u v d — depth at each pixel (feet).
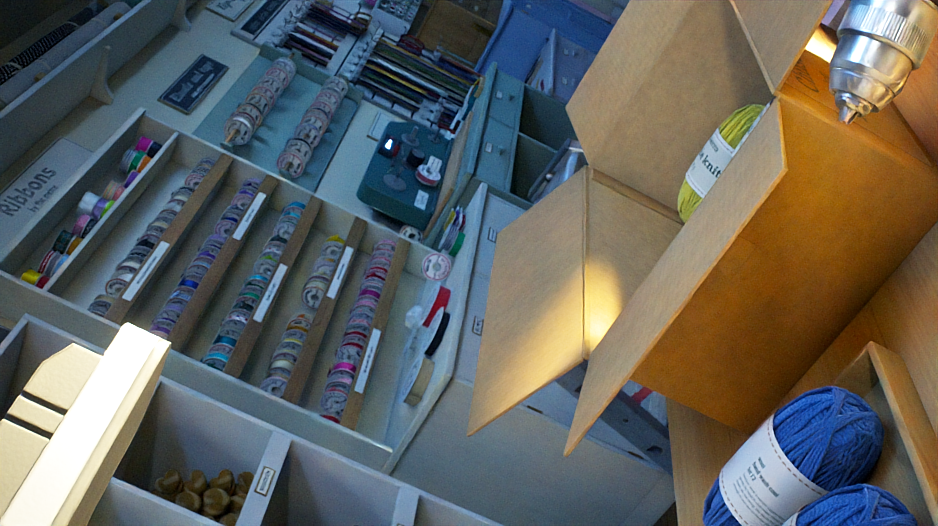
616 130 3.558
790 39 2.237
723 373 2.632
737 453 2.234
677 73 3.424
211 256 9.659
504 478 8.684
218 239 9.896
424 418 8.337
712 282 2.488
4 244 8.876
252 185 10.946
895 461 2.068
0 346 6.522
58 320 8.220
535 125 14.469
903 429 1.959
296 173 11.857
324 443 8.638
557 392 8.719
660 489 8.591
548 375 2.723
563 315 2.915
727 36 3.338
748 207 1.926
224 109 12.571
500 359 3.022
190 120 12.072
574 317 2.854
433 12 16.984
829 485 2.058
